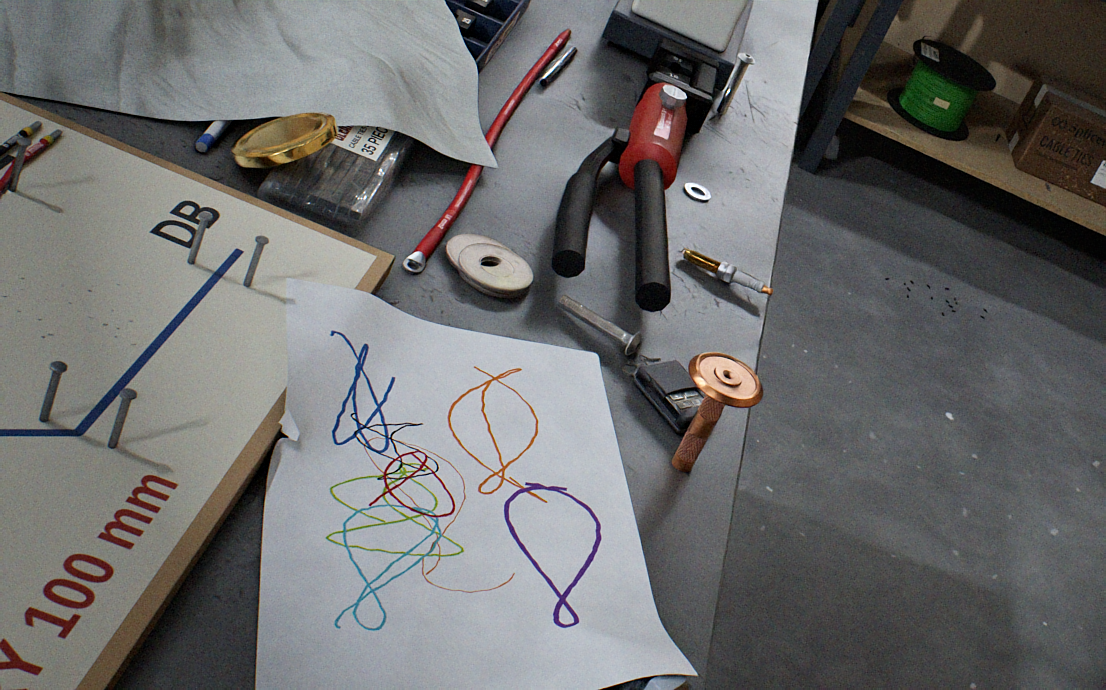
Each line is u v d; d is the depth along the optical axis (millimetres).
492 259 1011
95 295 792
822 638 2204
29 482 670
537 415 898
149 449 718
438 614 731
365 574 732
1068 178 3781
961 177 4039
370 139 1047
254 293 852
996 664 2334
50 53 977
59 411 713
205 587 684
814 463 2578
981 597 2466
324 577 719
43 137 880
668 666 732
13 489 663
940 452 2793
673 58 1377
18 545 639
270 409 779
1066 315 3578
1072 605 2563
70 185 861
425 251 978
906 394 2920
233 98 1028
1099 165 3767
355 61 1084
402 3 1232
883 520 2526
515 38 1345
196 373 776
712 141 1347
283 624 685
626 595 801
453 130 1126
